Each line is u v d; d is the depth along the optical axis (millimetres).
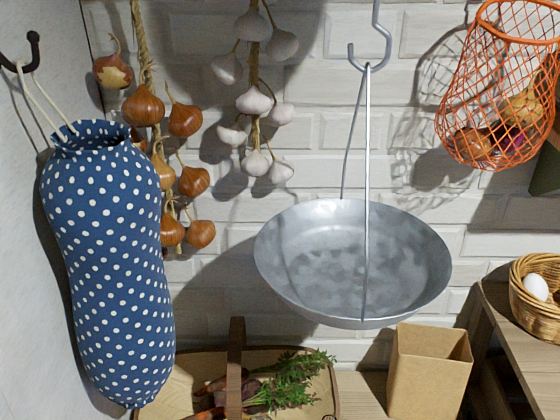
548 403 737
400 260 694
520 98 611
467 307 1011
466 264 950
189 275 975
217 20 711
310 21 710
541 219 890
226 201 878
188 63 748
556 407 732
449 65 744
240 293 999
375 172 842
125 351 628
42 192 535
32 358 578
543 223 896
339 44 725
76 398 698
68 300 668
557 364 797
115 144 597
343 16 705
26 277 562
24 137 556
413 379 944
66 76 659
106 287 579
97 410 776
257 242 651
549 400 741
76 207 514
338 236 739
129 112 663
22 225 553
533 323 831
